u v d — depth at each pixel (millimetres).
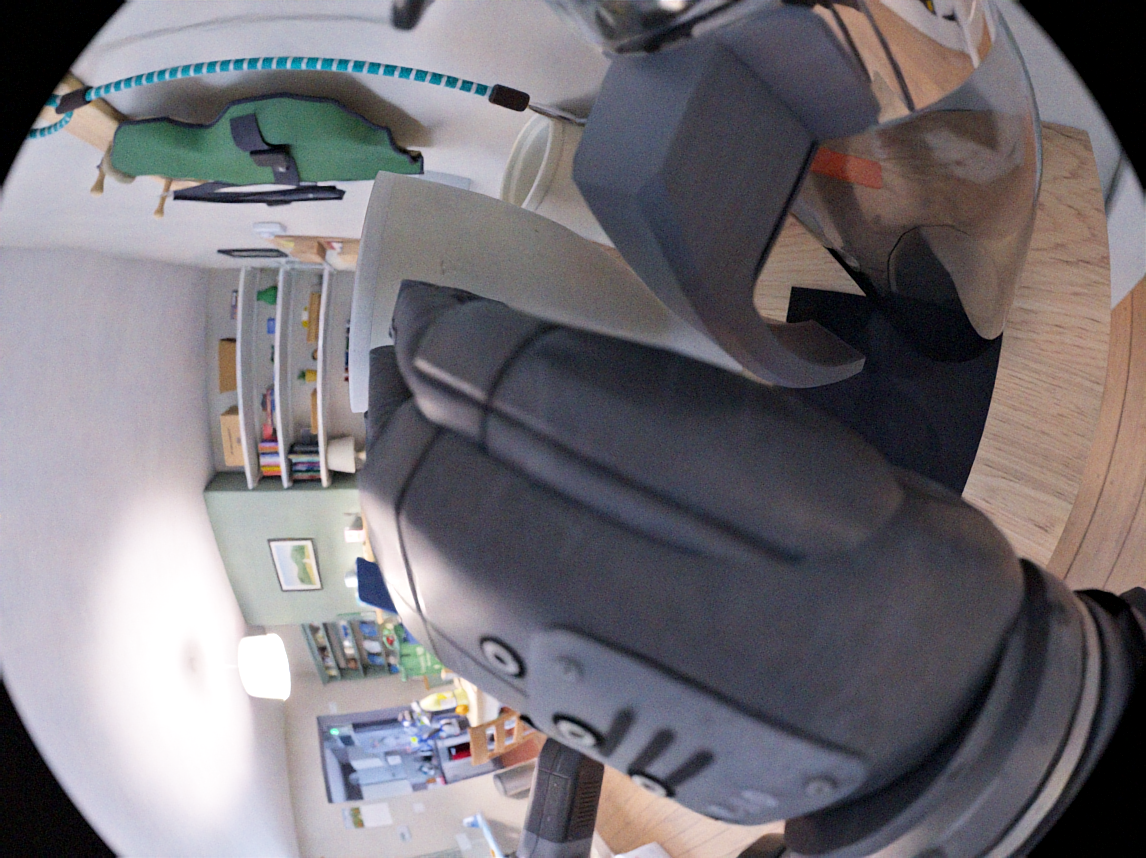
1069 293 64
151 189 273
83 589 423
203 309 1585
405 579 52
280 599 2180
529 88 247
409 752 3920
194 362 1558
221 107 169
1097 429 227
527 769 2295
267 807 1049
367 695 2819
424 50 180
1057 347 79
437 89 244
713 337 65
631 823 1553
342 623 2700
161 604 953
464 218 156
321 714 2394
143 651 681
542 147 336
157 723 553
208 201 314
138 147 101
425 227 144
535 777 331
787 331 105
